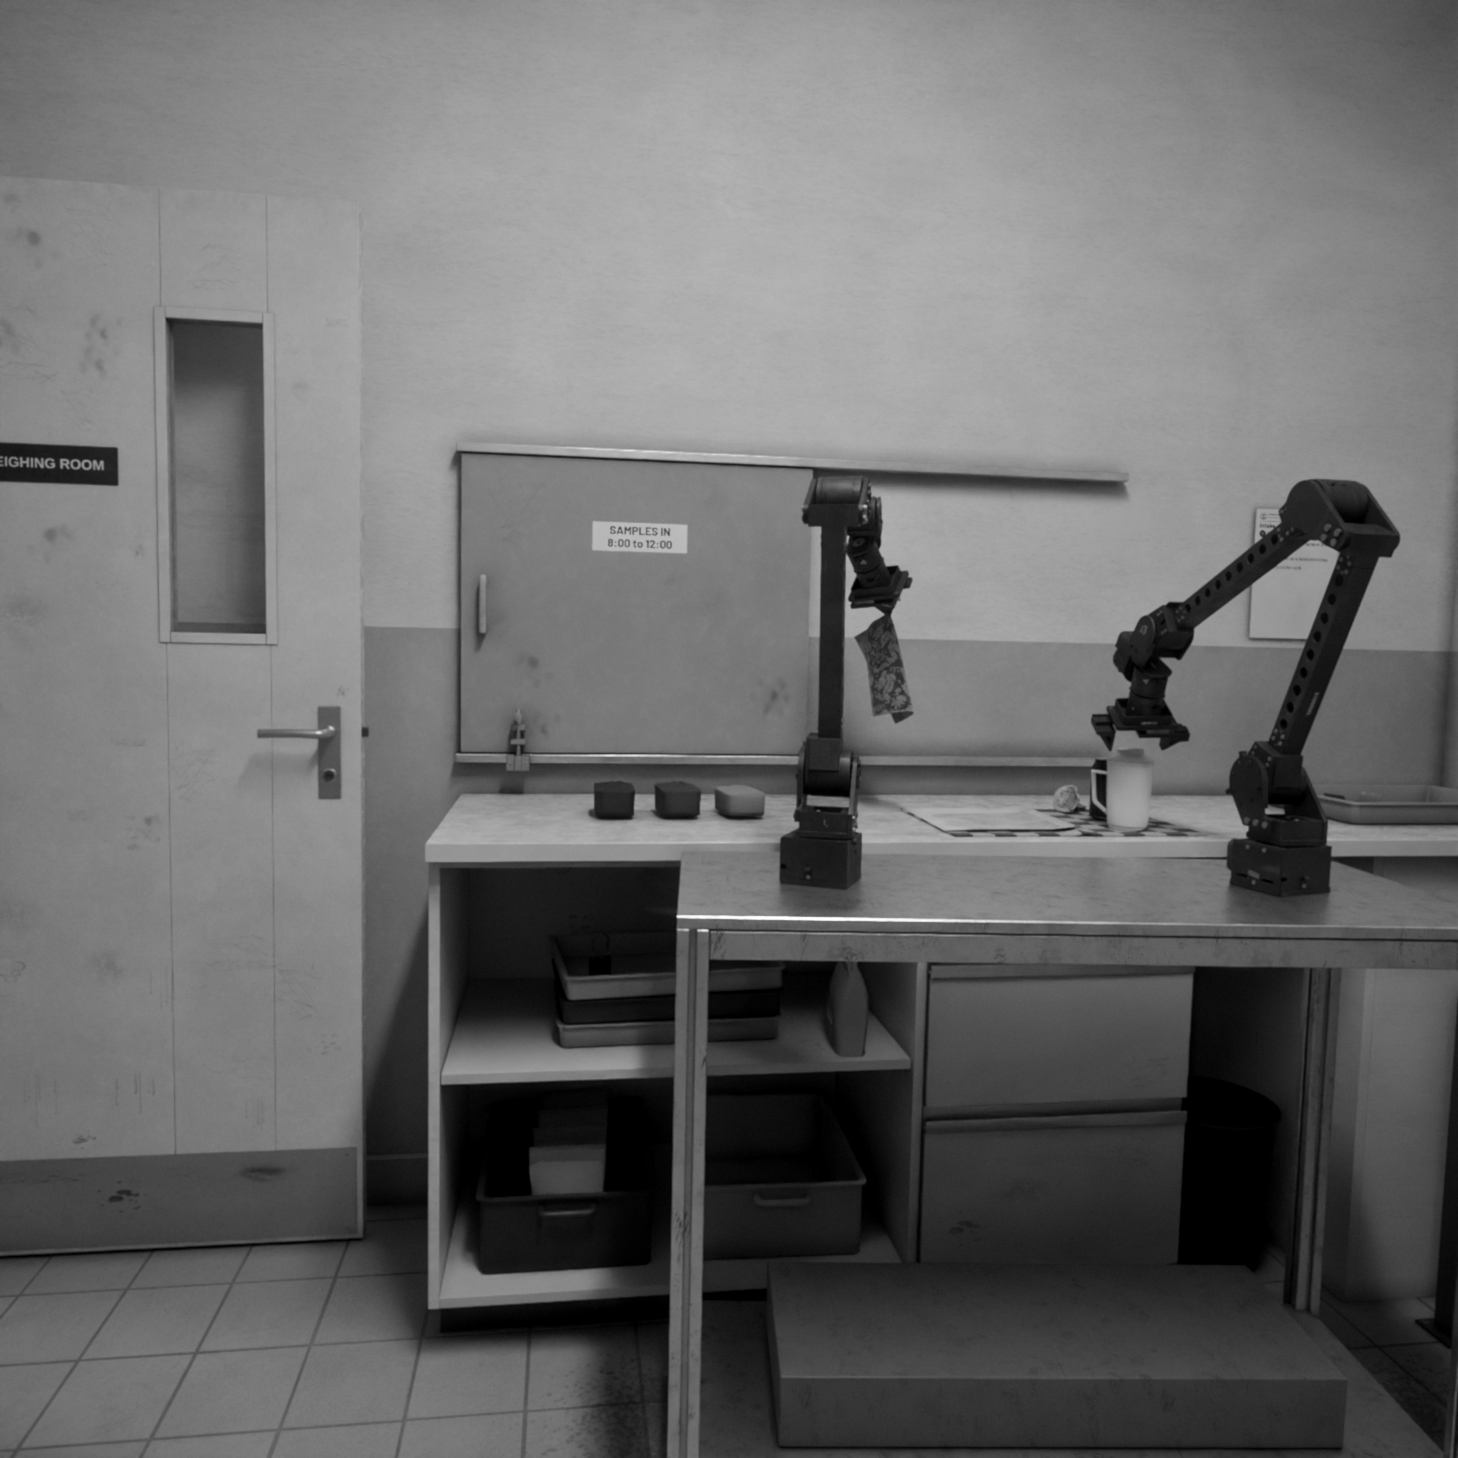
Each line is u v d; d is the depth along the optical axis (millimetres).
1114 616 2525
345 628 2137
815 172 2351
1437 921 1391
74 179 2152
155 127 2165
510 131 2258
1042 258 2435
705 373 2352
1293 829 1531
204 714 2115
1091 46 2413
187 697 2108
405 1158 2388
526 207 2274
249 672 2120
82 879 2108
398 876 2344
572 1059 1915
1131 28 2423
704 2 2292
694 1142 1357
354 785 2163
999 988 1939
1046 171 2421
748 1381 1608
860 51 2344
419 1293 2064
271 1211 2205
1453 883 2060
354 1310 2007
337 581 2129
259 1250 2198
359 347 2102
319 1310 2005
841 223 2367
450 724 2335
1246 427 2534
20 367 2024
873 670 2130
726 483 2343
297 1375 1827
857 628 2442
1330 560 2579
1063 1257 1997
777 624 2382
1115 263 2459
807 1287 1673
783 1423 1472
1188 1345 1552
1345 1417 1558
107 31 2140
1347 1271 2093
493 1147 2183
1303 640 2595
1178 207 2470
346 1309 2010
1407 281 2561
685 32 2291
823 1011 2199
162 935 2136
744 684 2382
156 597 2086
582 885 2381
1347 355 2555
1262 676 2588
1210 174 2474
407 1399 1776
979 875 1619
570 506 2301
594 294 2307
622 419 2335
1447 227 2565
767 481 2355
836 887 1505
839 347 2388
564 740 2337
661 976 1981
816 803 2303
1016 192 2415
